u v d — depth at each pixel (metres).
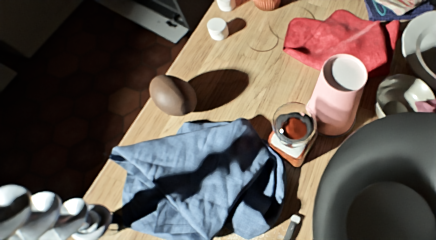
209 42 0.437
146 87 1.265
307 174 0.372
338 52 0.423
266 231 0.341
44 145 1.132
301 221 0.349
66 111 1.192
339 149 0.260
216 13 0.460
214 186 0.333
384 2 0.464
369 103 0.420
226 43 0.439
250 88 0.413
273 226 0.344
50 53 1.289
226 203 0.317
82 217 0.258
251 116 0.396
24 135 1.140
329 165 0.254
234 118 0.393
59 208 0.230
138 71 1.292
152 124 0.380
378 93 0.391
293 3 0.482
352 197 0.356
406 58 0.433
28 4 1.148
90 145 1.147
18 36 1.152
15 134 1.139
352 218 0.352
